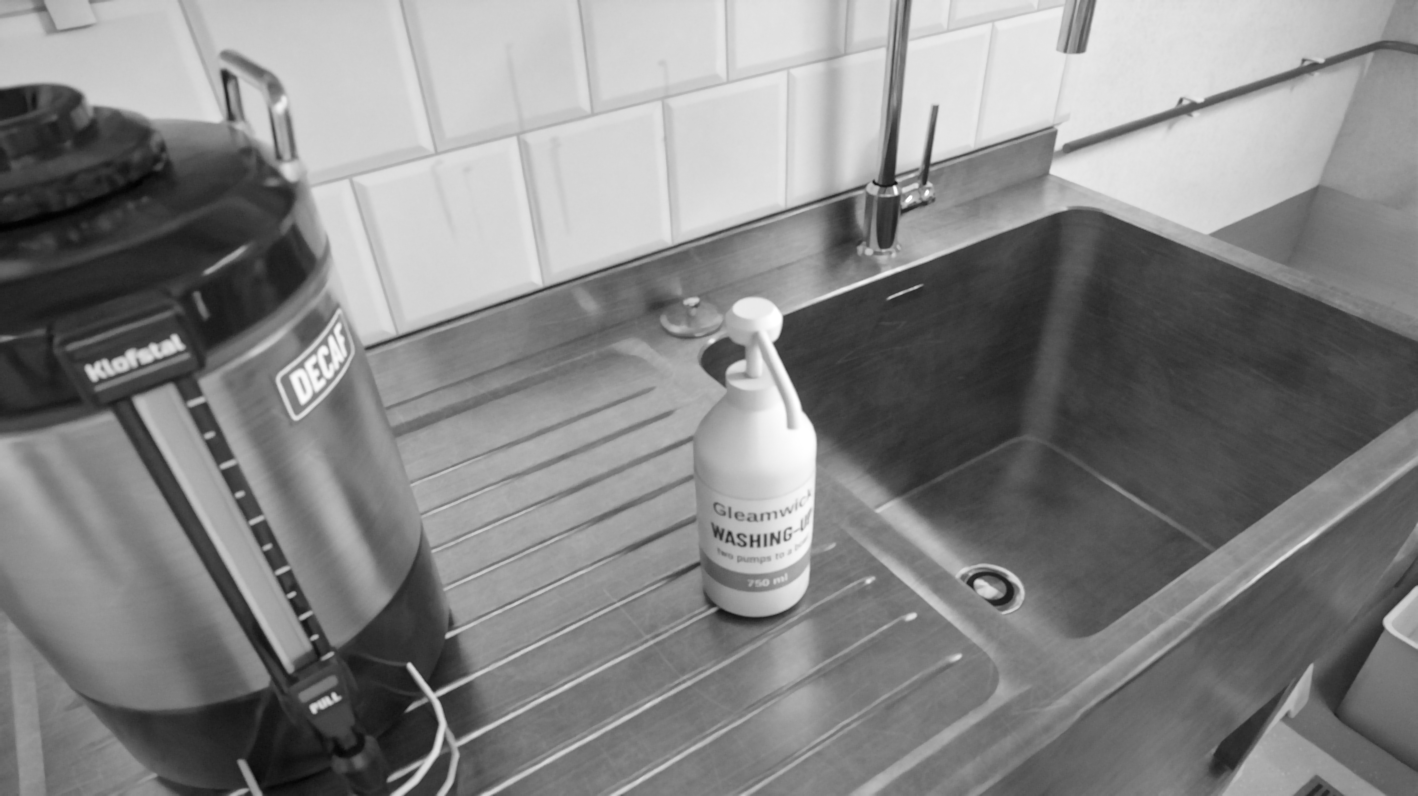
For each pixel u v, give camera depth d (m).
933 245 1.052
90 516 0.383
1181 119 1.342
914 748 0.554
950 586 0.645
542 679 0.604
